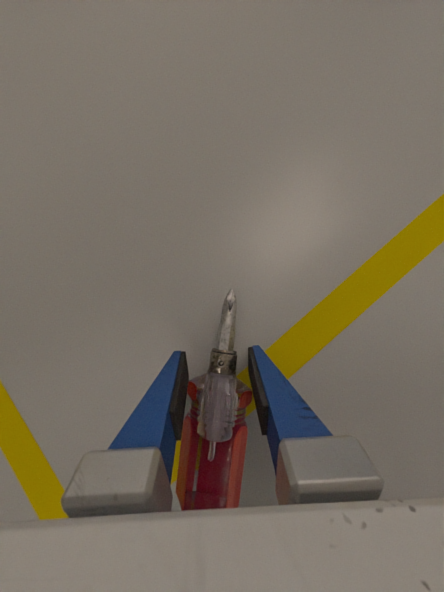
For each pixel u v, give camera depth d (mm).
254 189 125
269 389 76
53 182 138
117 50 149
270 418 70
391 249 112
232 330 99
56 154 141
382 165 120
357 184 119
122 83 145
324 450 54
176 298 119
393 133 122
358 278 112
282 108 131
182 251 123
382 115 124
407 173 118
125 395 114
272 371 84
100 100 144
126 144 137
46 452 113
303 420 64
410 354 104
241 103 134
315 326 110
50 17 159
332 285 113
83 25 155
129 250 126
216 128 133
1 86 154
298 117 129
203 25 145
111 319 121
